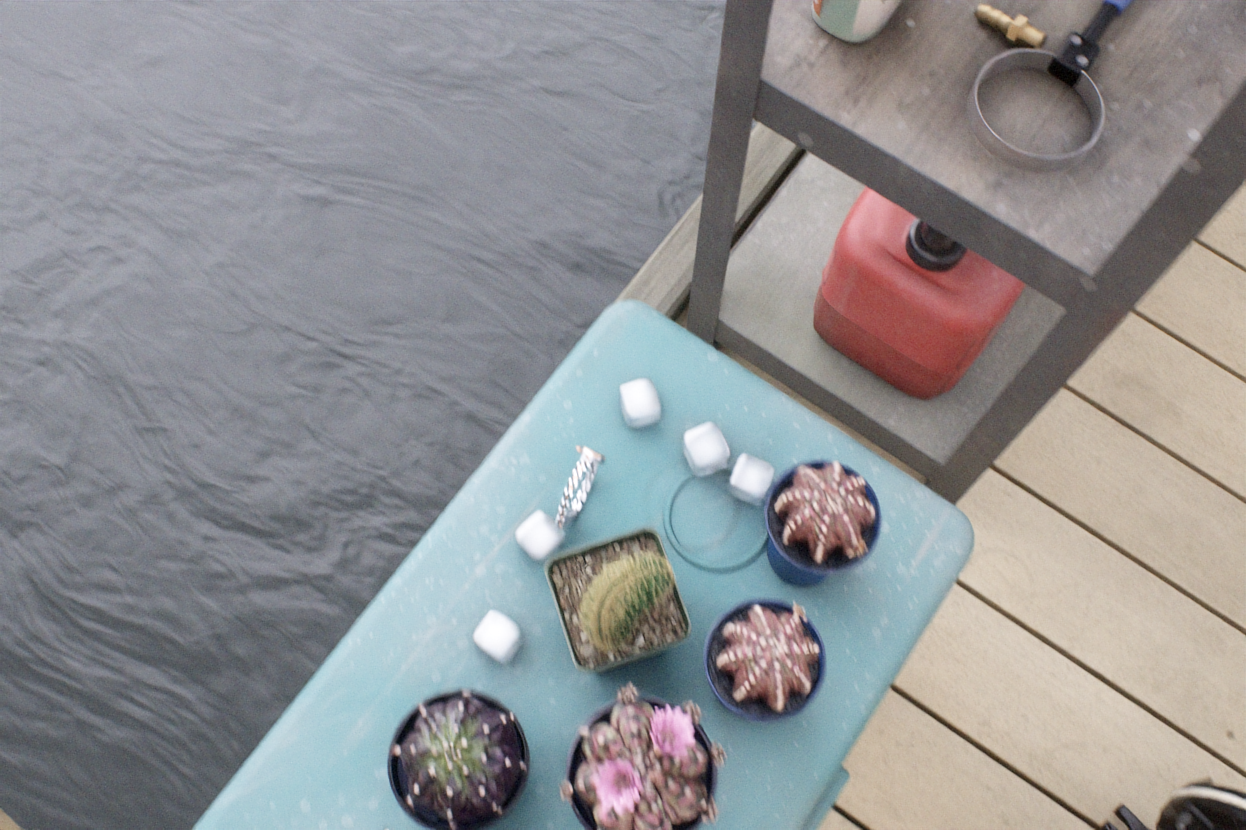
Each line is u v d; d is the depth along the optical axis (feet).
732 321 4.032
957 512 2.821
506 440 2.877
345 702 2.636
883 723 3.834
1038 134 2.746
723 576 2.753
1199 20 2.883
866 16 2.721
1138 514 4.104
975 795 3.752
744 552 2.774
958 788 3.760
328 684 2.650
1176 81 2.811
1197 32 2.868
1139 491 4.135
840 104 2.768
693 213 4.355
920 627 2.724
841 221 4.181
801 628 2.316
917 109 2.766
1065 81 2.786
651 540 2.533
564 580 2.508
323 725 2.617
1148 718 3.844
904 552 2.778
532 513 2.803
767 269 4.107
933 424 3.903
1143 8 2.893
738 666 2.273
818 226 4.173
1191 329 4.372
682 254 4.292
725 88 2.898
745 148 3.061
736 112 2.953
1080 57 2.742
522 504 2.811
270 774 2.576
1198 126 2.764
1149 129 2.757
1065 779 3.771
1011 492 4.129
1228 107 1.988
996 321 3.432
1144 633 3.949
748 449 2.868
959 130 2.746
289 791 2.563
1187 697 3.870
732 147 3.095
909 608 2.729
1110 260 2.510
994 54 2.830
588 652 2.434
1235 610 3.980
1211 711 3.853
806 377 3.962
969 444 3.600
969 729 3.829
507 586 2.738
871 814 3.729
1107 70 2.819
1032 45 2.787
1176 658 3.918
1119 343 4.347
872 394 3.940
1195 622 3.964
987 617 3.966
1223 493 4.135
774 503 2.516
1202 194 2.188
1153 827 3.716
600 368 2.942
